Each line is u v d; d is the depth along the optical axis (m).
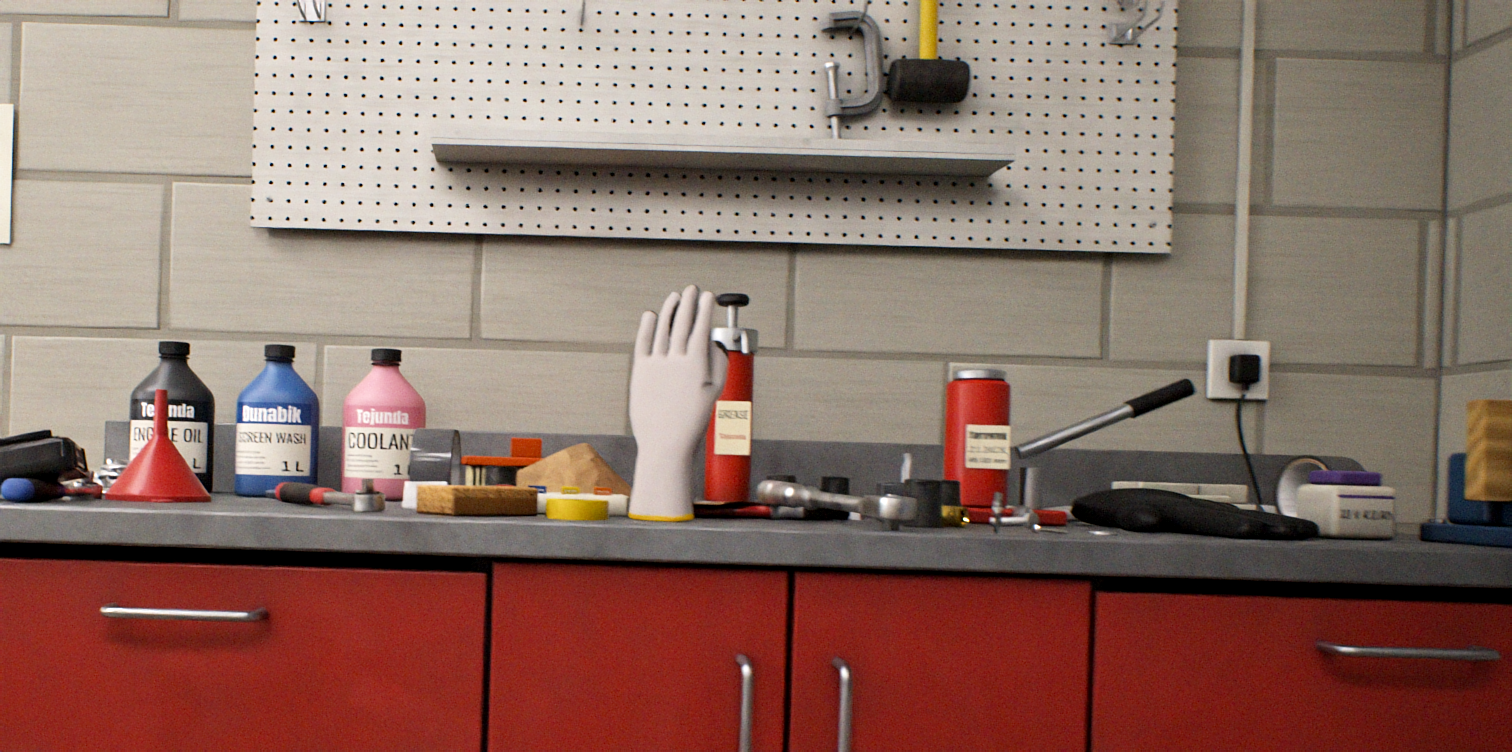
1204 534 1.328
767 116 1.775
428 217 1.779
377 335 1.805
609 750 1.181
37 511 1.169
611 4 1.777
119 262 1.807
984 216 1.774
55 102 1.807
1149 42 1.772
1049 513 1.447
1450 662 1.175
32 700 1.184
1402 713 1.176
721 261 1.801
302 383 1.649
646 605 1.180
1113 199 1.772
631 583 1.180
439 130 1.681
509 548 1.166
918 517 1.286
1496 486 1.224
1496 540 1.231
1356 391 1.796
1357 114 1.795
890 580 1.179
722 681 1.180
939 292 1.799
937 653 1.178
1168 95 1.772
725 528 1.166
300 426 1.631
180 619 1.147
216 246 1.806
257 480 1.626
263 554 1.765
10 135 1.803
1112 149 1.772
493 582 1.183
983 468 1.462
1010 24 1.773
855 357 1.802
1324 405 1.797
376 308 1.805
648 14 1.776
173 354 1.652
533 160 1.755
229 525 1.168
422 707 1.182
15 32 1.809
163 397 1.407
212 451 1.663
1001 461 1.460
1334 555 1.161
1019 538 1.163
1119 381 1.798
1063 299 1.798
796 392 1.801
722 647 1.180
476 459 1.578
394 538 1.167
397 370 1.666
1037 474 1.485
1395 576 1.161
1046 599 1.178
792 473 1.780
